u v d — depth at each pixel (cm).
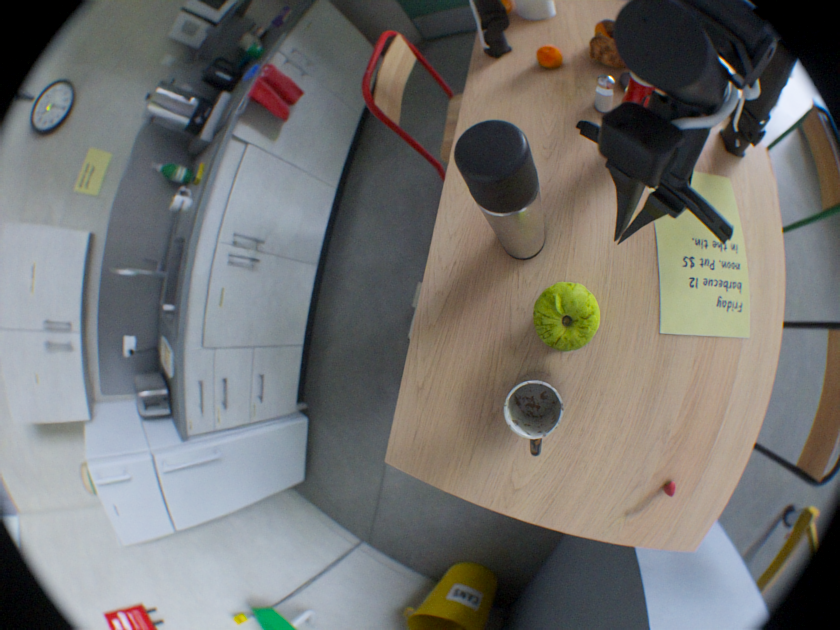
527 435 33.0
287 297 139.8
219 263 100.3
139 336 103.1
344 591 103.3
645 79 7.3
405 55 59.3
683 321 29.6
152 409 87.6
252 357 126.3
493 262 45.5
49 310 39.4
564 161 39.3
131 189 79.6
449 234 49.5
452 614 74.9
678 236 29.8
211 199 89.4
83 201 54.9
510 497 41.7
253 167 100.6
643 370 33.0
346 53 115.0
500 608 100.2
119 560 42.4
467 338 47.2
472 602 83.1
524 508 40.2
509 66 43.1
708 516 21.4
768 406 47.0
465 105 48.3
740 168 20.4
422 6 103.9
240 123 85.7
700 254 27.7
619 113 10.2
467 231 47.8
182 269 87.6
